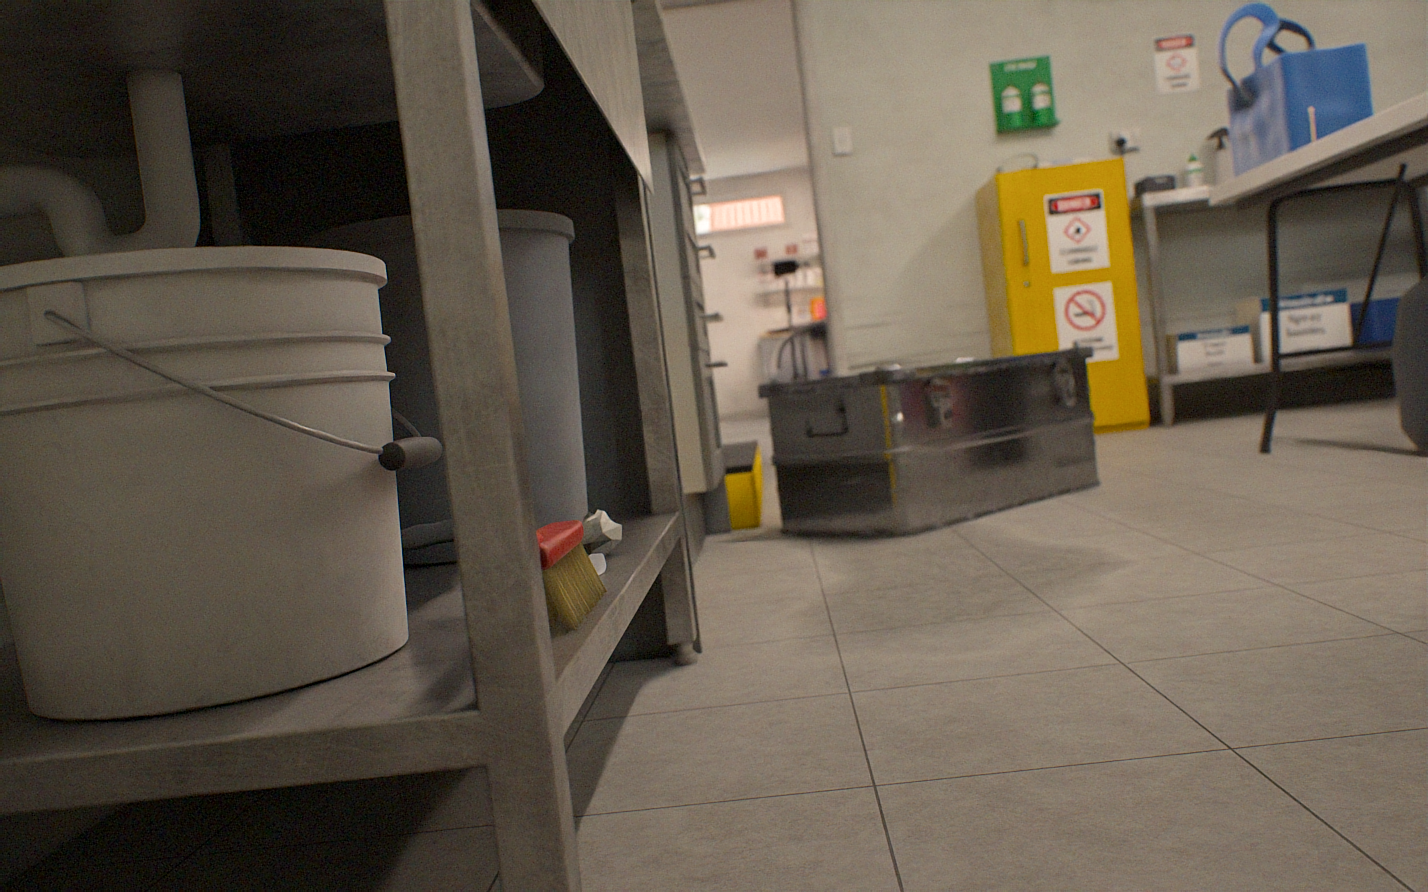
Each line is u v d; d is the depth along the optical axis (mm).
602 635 792
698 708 1292
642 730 1232
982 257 4986
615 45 1191
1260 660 1217
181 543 658
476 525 588
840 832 892
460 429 585
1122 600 1580
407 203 1542
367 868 933
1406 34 4902
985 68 4977
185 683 664
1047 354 2771
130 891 943
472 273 580
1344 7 4905
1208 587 1597
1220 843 793
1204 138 4960
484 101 995
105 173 1300
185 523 658
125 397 643
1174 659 1260
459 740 595
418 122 577
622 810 997
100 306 641
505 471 585
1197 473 2919
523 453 610
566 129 1528
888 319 5057
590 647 741
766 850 874
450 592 1017
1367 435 3342
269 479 680
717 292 13133
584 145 1529
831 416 2518
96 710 666
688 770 1083
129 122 932
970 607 1652
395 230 1180
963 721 1132
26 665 694
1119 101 4964
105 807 1146
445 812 1046
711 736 1181
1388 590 1455
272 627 683
